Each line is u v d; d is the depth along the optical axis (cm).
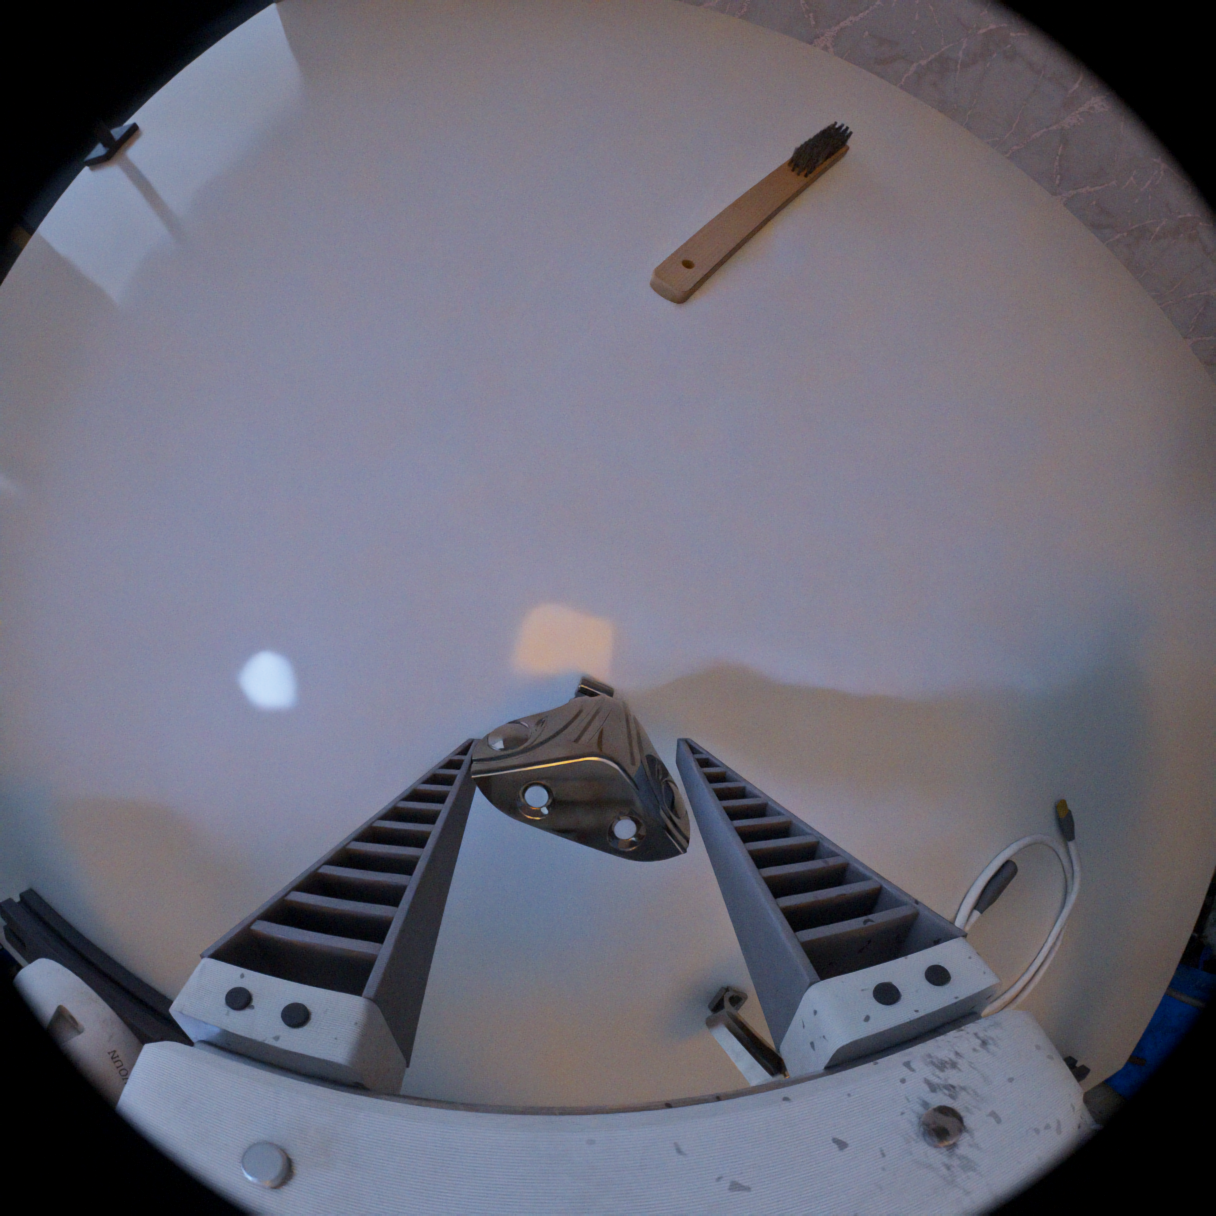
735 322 25.9
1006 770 26.1
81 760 18.5
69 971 12.5
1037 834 25.8
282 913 6.7
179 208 21.7
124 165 20.8
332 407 22.6
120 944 17.4
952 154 32.6
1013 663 26.7
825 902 7.8
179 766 19.8
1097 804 27.5
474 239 24.3
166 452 20.9
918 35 24.8
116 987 15.4
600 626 23.5
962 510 27.0
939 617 26.1
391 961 6.0
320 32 24.6
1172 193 21.8
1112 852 27.7
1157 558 31.0
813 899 7.8
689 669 23.8
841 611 25.2
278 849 20.3
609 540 23.8
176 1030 15.8
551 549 23.5
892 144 30.9
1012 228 32.3
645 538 24.1
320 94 24.0
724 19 30.9
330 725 21.4
